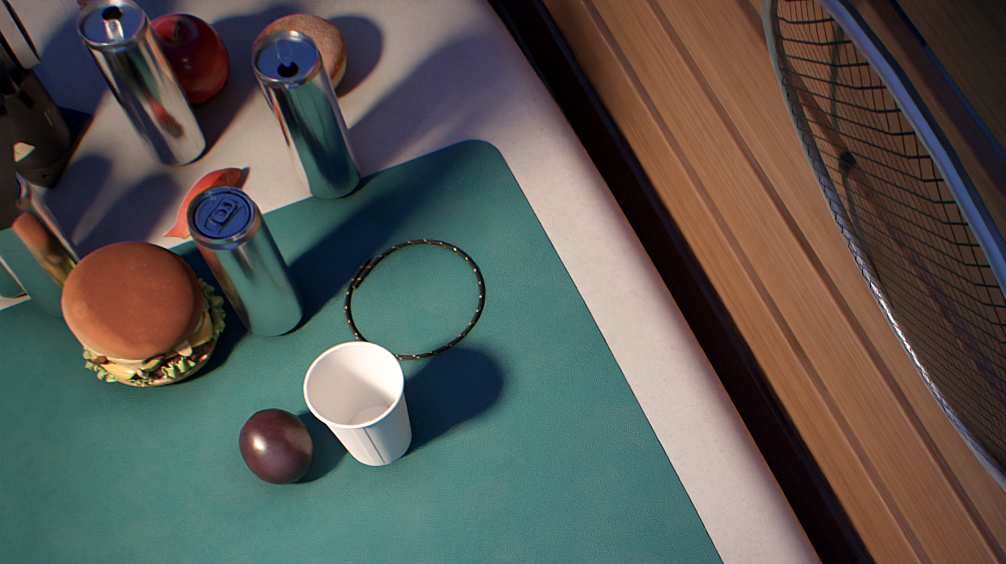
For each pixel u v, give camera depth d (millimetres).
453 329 1122
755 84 919
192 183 1174
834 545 1224
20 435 1067
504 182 1185
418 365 1107
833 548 1232
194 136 1159
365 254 1149
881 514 1060
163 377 1069
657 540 1051
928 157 537
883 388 937
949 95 694
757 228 1046
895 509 1044
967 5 624
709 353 1354
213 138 1194
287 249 1148
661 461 1079
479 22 1266
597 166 1464
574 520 1055
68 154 1176
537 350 1117
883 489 1050
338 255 1148
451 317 1127
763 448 1314
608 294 1143
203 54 1154
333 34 1183
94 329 1014
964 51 644
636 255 1173
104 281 1019
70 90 1210
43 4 1250
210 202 995
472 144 1201
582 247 1162
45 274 1050
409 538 1044
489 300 1135
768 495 1082
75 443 1066
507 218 1170
